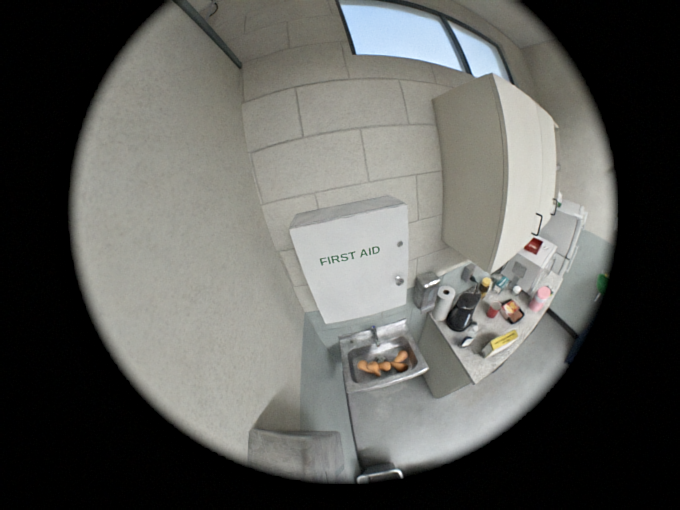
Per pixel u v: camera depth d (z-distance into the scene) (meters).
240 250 0.353
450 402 0.440
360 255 0.471
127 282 0.050
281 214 0.560
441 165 0.581
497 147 0.290
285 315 0.490
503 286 0.664
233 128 0.382
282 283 0.565
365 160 0.543
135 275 0.067
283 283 0.575
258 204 0.522
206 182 0.261
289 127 0.480
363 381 0.568
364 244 0.462
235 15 0.240
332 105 0.476
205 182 0.257
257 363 0.227
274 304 0.443
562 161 0.475
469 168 0.428
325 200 0.566
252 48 0.350
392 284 0.526
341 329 0.790
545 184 0.332
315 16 0.330
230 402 0.085
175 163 0.169
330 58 0.416
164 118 0.125
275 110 0.455
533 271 0.504
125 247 0.061
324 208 0.561
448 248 0.711
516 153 0.263
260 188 0.525
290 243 0.596
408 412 0.504
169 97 0.121
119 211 0.057
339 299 0.516
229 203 0.344
